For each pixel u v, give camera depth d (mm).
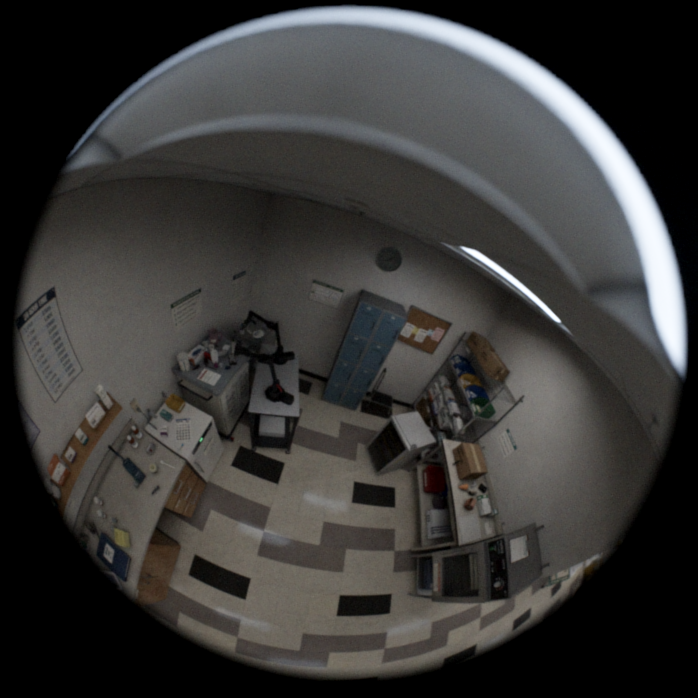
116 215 417
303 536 1467
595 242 115
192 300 1517
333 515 1775
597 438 629
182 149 214
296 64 58
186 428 1270
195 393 1463
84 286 373
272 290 2730
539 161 90
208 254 1500
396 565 1336
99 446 509
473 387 2279
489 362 2058
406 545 1582
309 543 1416
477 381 2440
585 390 930
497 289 2324
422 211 538
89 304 443
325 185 668
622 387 376
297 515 1655
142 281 853
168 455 976
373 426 3080
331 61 57
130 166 191
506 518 1127
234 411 2014
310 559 1256
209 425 1430
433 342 2888
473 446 1873
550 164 82
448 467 1778
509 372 1944
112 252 509
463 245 810
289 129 175
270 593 775
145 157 177
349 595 947
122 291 696
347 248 2336
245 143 242
